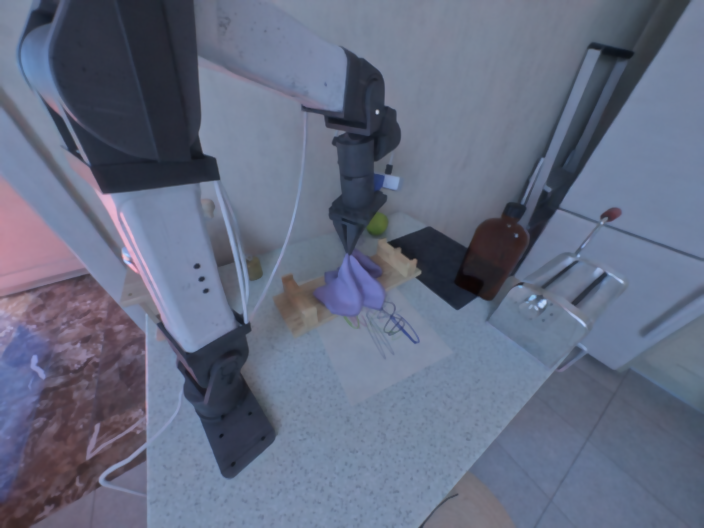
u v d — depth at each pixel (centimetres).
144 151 13.9
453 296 53.8
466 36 64.0
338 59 24.1
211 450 31.2
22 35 13.7
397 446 32.2
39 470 84.9
